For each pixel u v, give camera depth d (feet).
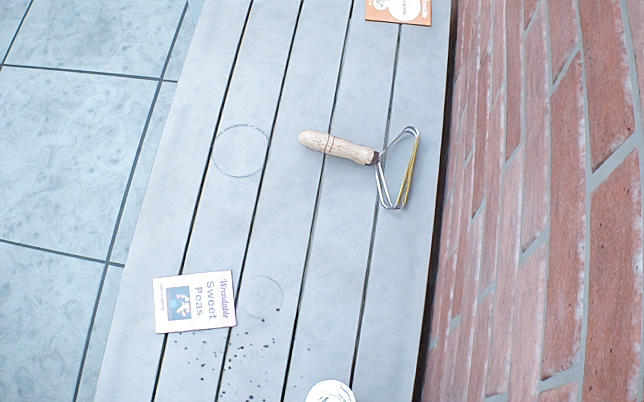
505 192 1.921
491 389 1.673
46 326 5.412
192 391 2.868
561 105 1.429
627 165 0.997
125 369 2.904
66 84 6.417
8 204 5.881
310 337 2.971
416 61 3.568
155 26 6.690
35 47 6.618
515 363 1.486
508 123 2.027
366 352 2.942
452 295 2.633
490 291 1.949
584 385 1.022
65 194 5.922
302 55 3.584
